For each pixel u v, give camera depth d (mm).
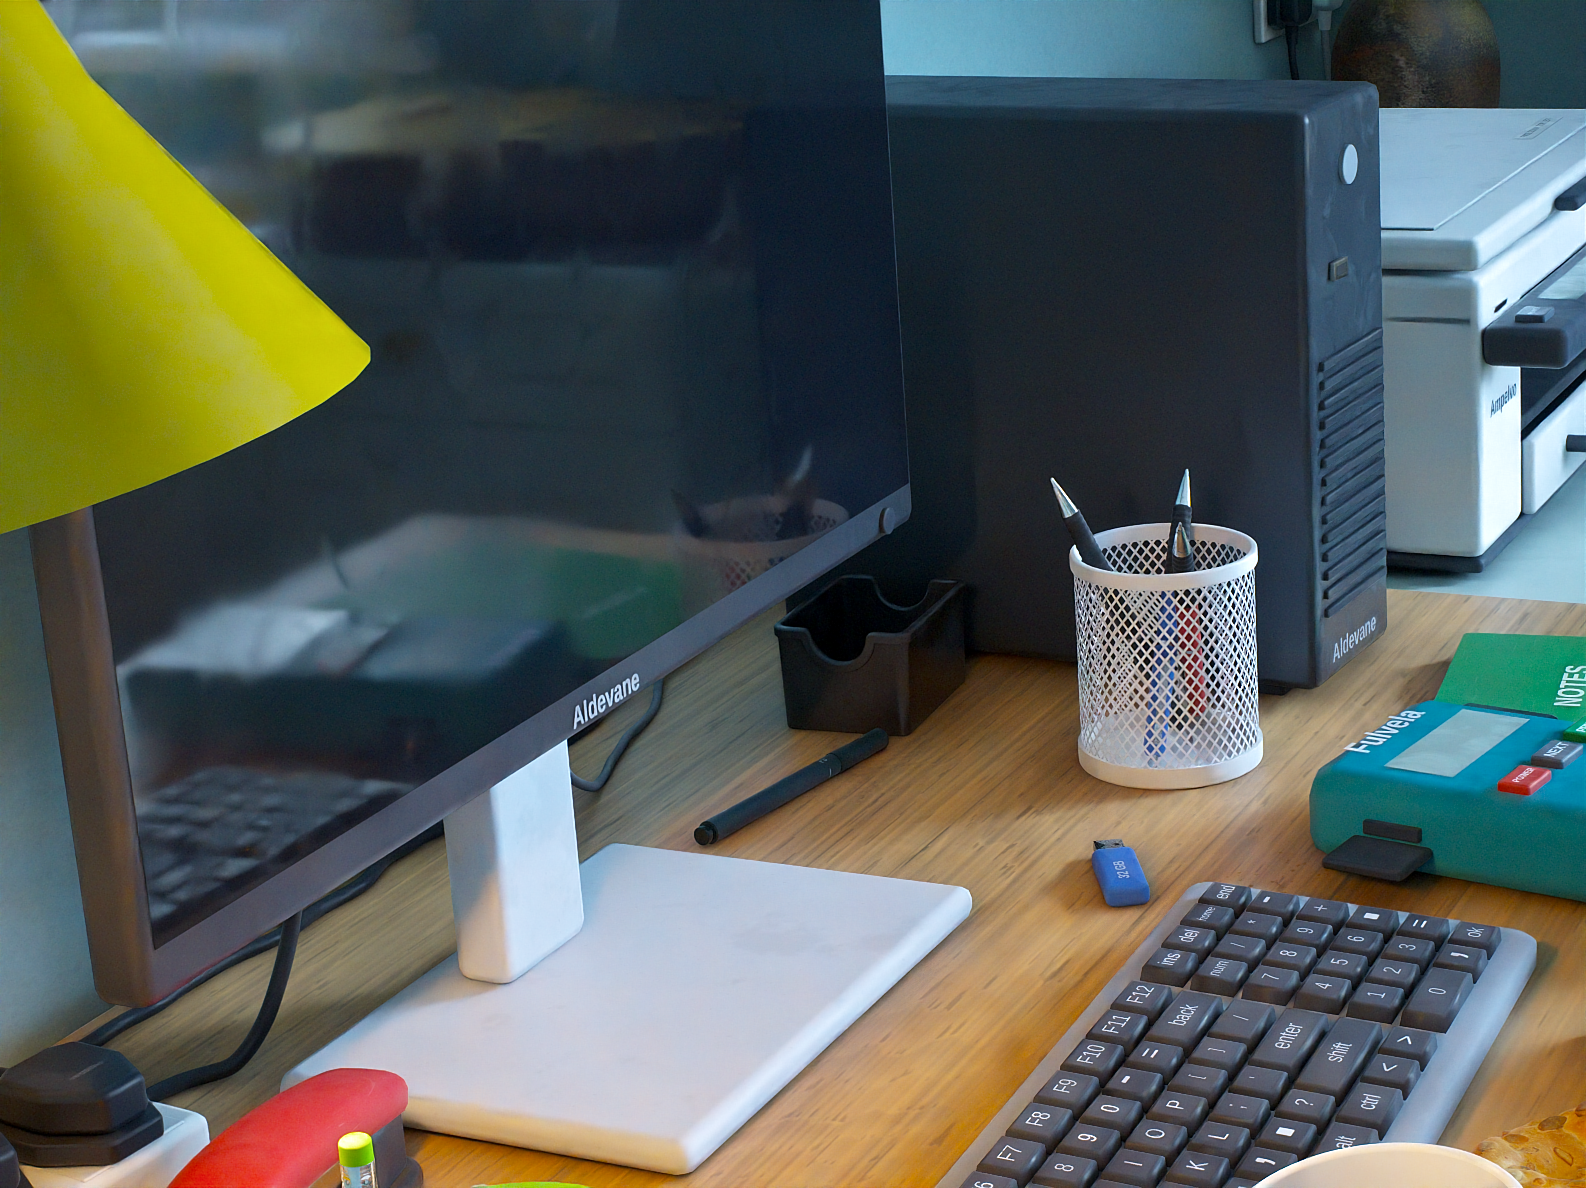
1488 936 1169
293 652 998
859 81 1322
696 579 1229
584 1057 1137
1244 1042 1096
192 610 951
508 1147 1105
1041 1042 1155
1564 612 1586
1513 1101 1085
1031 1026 1169
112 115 636
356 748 1033
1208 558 1432
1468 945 1166
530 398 1112
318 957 1277
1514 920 1230
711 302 1223
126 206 623
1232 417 1457
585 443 1147
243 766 980
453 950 1274
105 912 942
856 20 1315
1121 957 1222
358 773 1035
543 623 1131
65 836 1323
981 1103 1112
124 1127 1053
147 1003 950
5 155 614
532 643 1125
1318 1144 1023
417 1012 1185
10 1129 1057
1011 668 1562
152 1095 1153
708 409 1227
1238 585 1375
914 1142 1087
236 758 976
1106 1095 1063
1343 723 1454
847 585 1557
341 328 659
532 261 1106
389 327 1032
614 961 1217
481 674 1097
